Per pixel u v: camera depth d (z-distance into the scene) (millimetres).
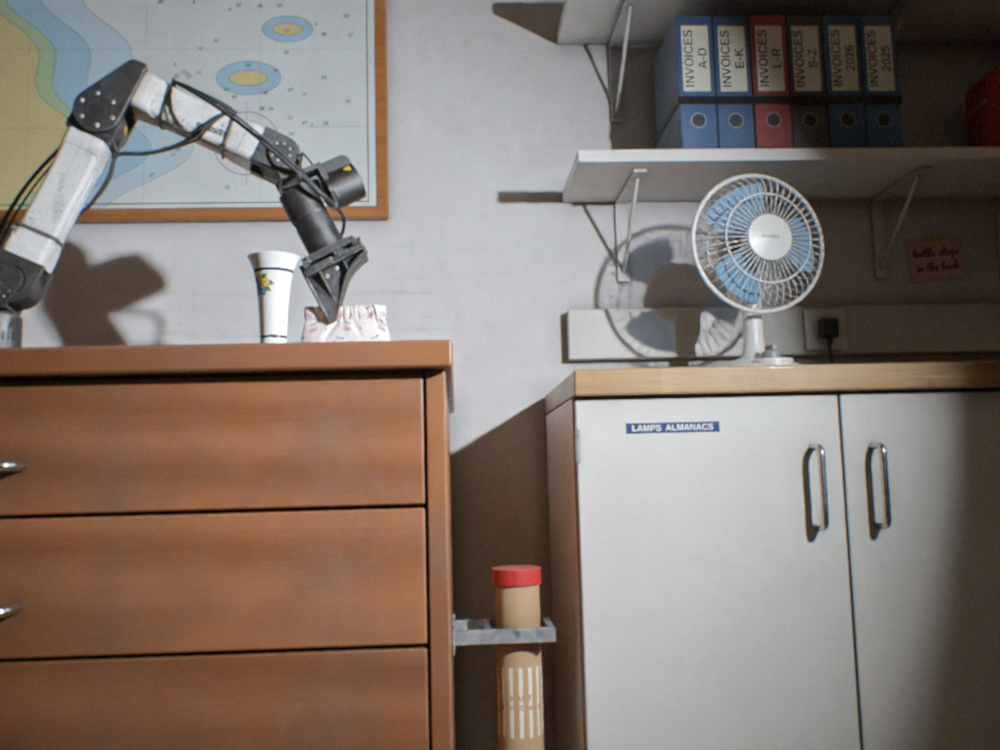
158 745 988
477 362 1838
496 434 1823
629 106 1913
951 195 1901
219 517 1018
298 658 1006
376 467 1033
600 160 1637
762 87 1684
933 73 1955
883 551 1381
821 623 1364
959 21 1861
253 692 999
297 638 1008
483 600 1786
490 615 1784
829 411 1401
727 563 1367
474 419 1825
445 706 1008
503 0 1925
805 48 1699
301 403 1037
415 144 1881
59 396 1024
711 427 1389
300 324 1828
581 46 1923
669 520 1370
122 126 1308
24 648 992
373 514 1027
